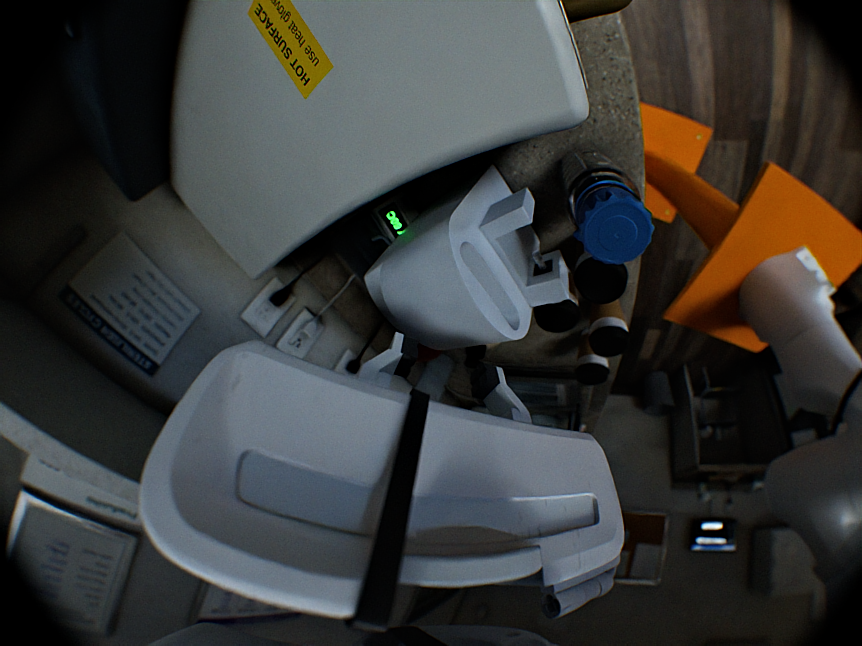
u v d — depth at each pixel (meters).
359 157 0.111
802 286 0.102
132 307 0.183
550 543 0.058
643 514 1.136
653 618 0.560
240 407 0.052
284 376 0.068
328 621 0.384
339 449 0.060
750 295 0.194
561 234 0.294
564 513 0.073
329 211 0.153
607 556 0.058
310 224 0.171
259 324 0.386
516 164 0.240
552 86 0.056
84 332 0.116
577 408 0.646
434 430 0.080
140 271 0.190
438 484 0.065
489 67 0.058
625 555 1.001
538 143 0.208
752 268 0.182
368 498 0.055
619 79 0.113
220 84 0.069
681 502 1.019
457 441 0.080
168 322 0.238
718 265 0.220
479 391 0.136
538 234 0.309
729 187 0.465
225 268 0.326
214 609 0.166
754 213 0.135
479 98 0.070
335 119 0.092
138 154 0.089
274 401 0.060
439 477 0.067
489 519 0.063
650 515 1.099
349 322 0.575
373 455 0.063
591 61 0.112
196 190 0.171
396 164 0.110
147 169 0.117
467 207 0.172
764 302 0.165
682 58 0.241
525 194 0.164
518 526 0.063
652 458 1.378
